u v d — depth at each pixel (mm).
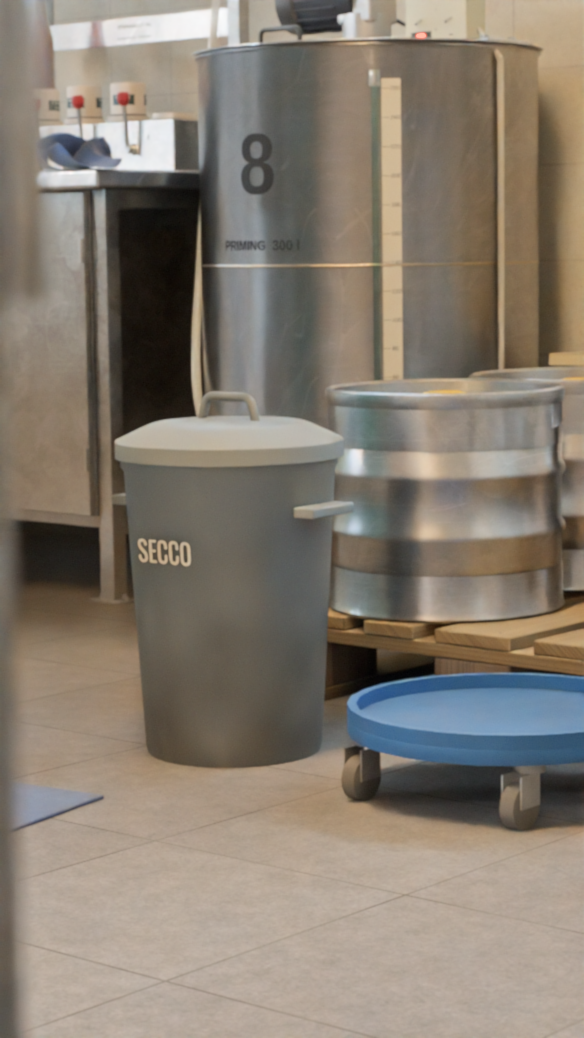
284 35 5351
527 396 3693
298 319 4489
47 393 4932
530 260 4650
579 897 2672
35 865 2842
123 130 5091
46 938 2544
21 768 3367
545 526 3754
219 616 3310
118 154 5108
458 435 3662
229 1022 2262
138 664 4181
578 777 3263
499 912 2618
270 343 4527
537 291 4721
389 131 4414
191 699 3344
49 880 2774
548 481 3759
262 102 4478
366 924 2579
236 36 5143
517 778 2996
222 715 3336
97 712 3760
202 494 3282
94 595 5003
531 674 3364
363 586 3752
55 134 4841
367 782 3143
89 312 4843
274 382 4531
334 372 4478
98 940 2534
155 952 2488
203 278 4721
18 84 501
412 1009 2293
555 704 3247
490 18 4977
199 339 4825
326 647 3451
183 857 2869
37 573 5347
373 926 2571
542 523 3752
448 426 3660
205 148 4652
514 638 3569
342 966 2431
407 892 2703
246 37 5155
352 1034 2223
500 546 3701
